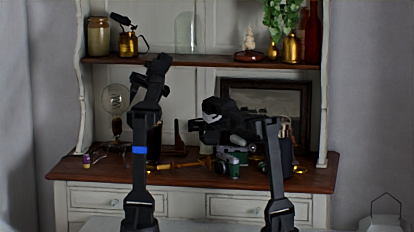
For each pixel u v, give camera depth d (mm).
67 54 3819
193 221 3424
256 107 3670
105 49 3640
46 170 3965
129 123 3166
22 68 3780
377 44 3591
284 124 3344
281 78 3656
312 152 3687
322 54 3461
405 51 3580
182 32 3678
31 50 3842
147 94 3272
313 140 3687
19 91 3758
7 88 3635
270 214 3096
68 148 3922
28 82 3850
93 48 3632
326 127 3558
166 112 3772
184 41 3686
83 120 3717
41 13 3795
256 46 3638
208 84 3704
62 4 3770
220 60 3559
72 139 3909
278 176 3086
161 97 3760
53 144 3929
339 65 3637
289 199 3352
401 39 3571
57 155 3939
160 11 3673
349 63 3628
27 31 3818
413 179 3699
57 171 3496
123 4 3692
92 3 3704
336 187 3762
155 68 3341
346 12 3581
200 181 3387
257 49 3635
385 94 3634
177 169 3506
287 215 3098
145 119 3132
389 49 3588
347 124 3690
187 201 3424
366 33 3588
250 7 3607
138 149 3149
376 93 3639
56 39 3811
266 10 3402
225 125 3446
